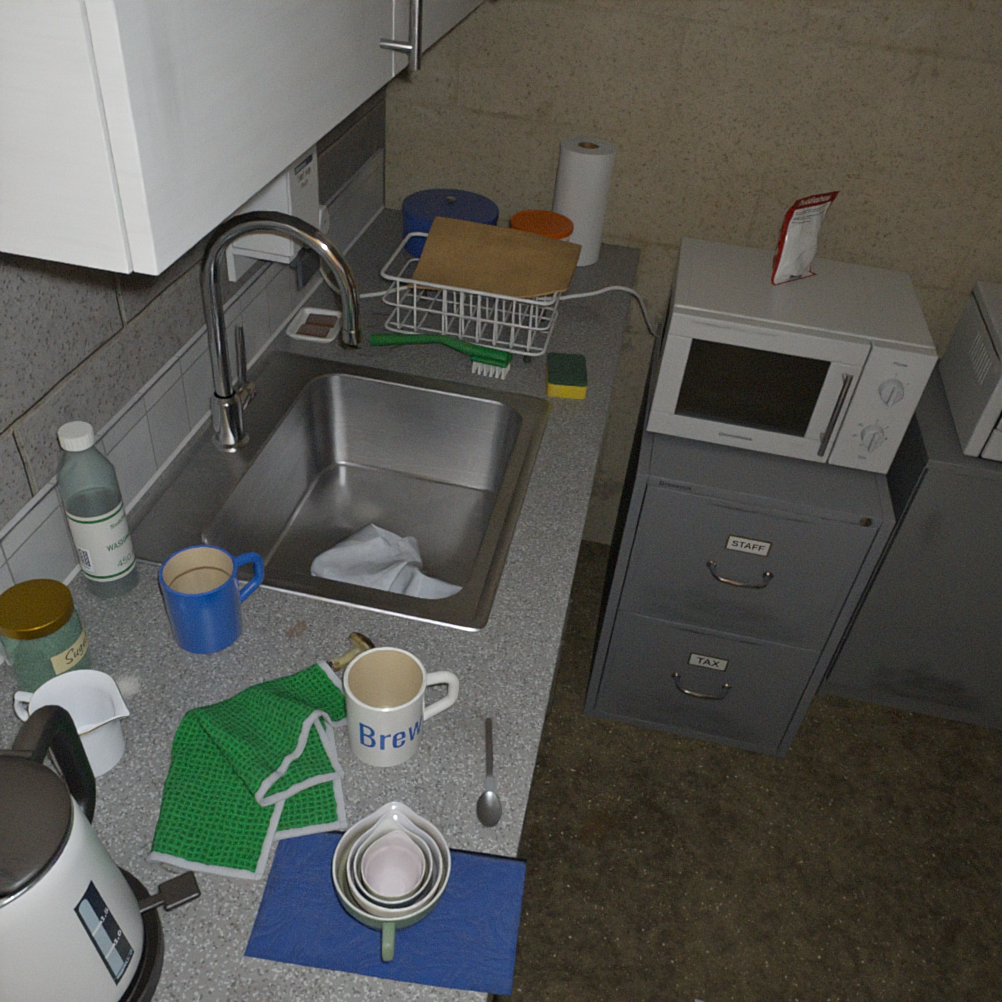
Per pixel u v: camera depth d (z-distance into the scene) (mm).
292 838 860
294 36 736
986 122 1769
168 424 1267
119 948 697
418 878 789
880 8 1690
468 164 2023
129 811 869
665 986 1666
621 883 1814
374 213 2017
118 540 1034
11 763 651
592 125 1919
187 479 1257
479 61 1887
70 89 532
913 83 1753
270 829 859
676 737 2103
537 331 1638
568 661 2255
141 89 540
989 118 1764
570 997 1637
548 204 2041
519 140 1968
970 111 1763
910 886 1861
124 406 1157
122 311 1116
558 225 1797
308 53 770
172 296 1230
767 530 1702
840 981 1700
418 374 1525
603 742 2075
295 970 769
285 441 1409
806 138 1851
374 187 1981
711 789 2001
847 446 1701
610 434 2381
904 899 1838
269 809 875
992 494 1777
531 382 1536
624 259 1959
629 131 1912
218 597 978
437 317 1686
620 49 1820
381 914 755
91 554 1029
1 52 526
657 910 1777
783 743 2053
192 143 610
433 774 928
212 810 869
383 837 796
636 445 2013
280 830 862
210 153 637
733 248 1851
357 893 756
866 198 1898
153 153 566
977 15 1667
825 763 2081
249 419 1380
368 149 1923
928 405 1904
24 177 573
